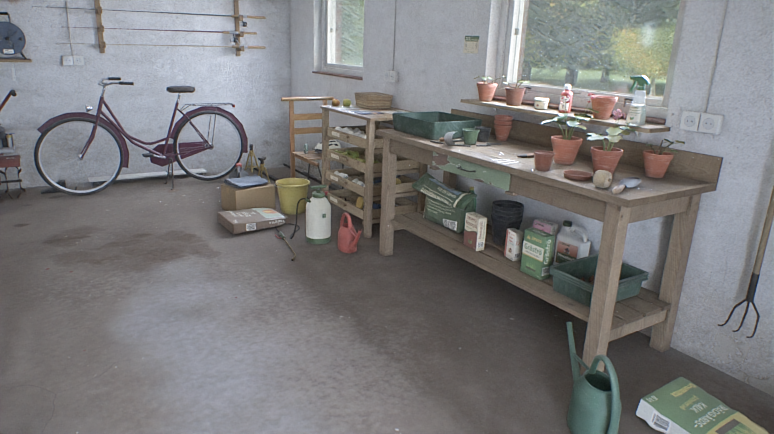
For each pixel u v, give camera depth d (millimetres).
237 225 4172
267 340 2755
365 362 2598
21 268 3474
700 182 2548
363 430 2144
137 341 2702
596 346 2462
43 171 4821
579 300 2677
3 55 4899
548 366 2622
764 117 2349
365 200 4180
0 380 2364
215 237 4136
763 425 2261
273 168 6393
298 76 6176
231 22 5847
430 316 3060
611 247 2332
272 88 6269
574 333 2936
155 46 5523
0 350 2583
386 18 4600
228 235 4187
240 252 3866
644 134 2813
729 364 2601
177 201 4991
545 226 3204
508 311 3153
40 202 4812
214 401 2280
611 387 1997
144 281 3358
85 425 2113
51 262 3581
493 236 3449
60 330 2775
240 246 3977
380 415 2233
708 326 2662
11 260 3588
